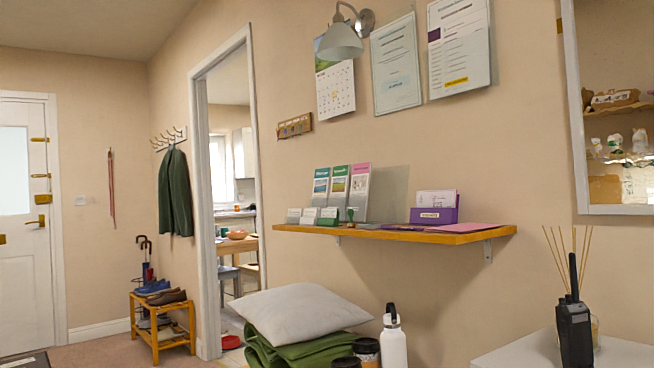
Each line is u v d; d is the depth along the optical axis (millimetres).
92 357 3283
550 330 985
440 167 1310
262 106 2242
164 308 3111
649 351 836
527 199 1088
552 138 1032
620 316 926
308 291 1534
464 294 1254
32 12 2952
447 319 1307
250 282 5703
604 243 947
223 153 6461
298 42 1937
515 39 1099
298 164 1974
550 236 1044
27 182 3564
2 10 2895
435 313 1345
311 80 1863
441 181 1308
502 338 1158
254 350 1554
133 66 4074
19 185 3532
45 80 3667
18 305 3467
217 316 3111
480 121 1191
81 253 3736
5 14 2957
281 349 1356
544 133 1047
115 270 3877
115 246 3890
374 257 1570
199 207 3087
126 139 3998
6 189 3482
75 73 3797
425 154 1356
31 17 3028
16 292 3465
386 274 1521
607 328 948
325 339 1398
